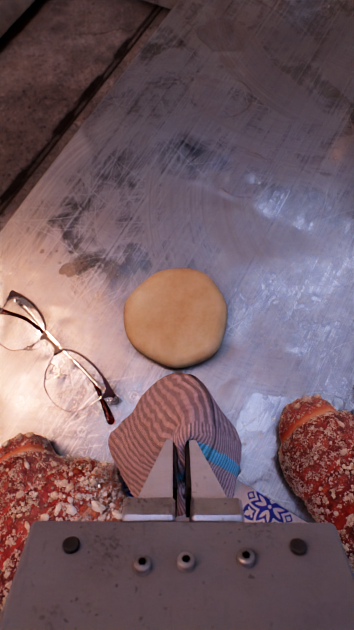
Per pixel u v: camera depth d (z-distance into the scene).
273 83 0.482
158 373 0.374
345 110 0.464
